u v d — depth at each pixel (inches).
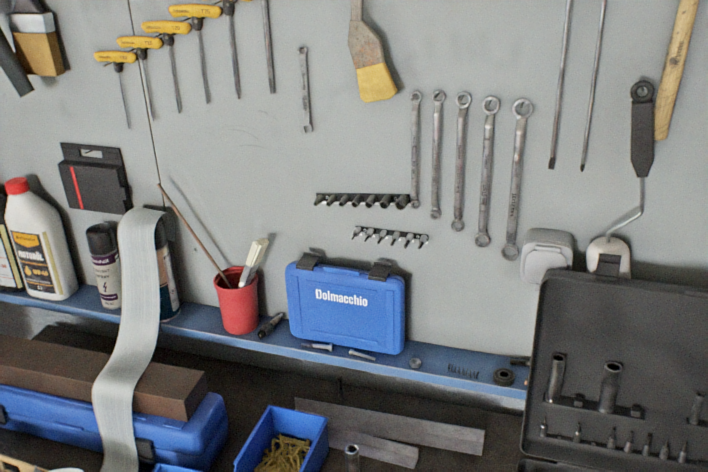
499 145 38.87
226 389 51.77
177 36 41.92
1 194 52.12
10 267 52.95
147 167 47.47
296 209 45.26
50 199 51.87
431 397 51.15
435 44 37.28
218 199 46.87
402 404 49.76
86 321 59.20
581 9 34.14
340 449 46.13
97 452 46.55
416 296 45.58
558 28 34.91
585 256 40.44
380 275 43.14
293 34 39.54
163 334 56.95
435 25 36.79
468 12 35.93
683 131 35.36
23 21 43.30
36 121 48.65
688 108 34.75
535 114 37.39
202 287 51.23
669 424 40.14
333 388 51.49
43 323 61.20
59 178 50.55
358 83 38.18
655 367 38.94
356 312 45.04
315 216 45.06
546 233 39.83
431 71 38.06
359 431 47.42
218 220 47.74
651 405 40.00
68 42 44.60
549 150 38.10
